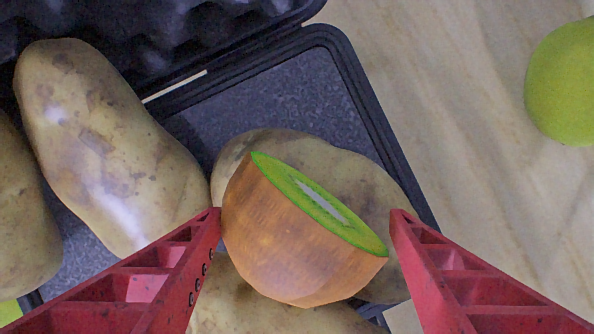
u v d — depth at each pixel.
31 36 0.171
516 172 0.287
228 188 0.138
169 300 0.092
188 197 0.178
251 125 0.221
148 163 0.163
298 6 0.205
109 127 0.156
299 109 0.221
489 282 0.100
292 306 0.163
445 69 0.289
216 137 0.221
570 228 0.286
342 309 0.169
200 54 0.205
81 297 0.093
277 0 0.199
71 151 0.157
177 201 0.172
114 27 0.174
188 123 0.222
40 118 0.154
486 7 0.289
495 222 0.287
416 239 0.121
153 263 0.115
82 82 0.151
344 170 0.180
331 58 0.221
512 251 0.287
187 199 0.177
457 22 0.290
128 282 0.101
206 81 0.221
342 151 0.188
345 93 0.220
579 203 0.286
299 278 0.121
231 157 0.180
